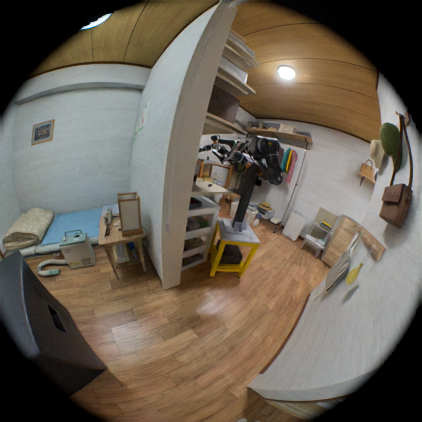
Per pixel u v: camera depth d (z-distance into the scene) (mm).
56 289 467
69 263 674
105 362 256
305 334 424
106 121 1105
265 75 817
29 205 677
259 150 732
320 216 1814
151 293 850
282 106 1458
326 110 883
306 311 704
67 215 1181
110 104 984
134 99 1148
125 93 1006
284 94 1082
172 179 510
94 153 1240
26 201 611
